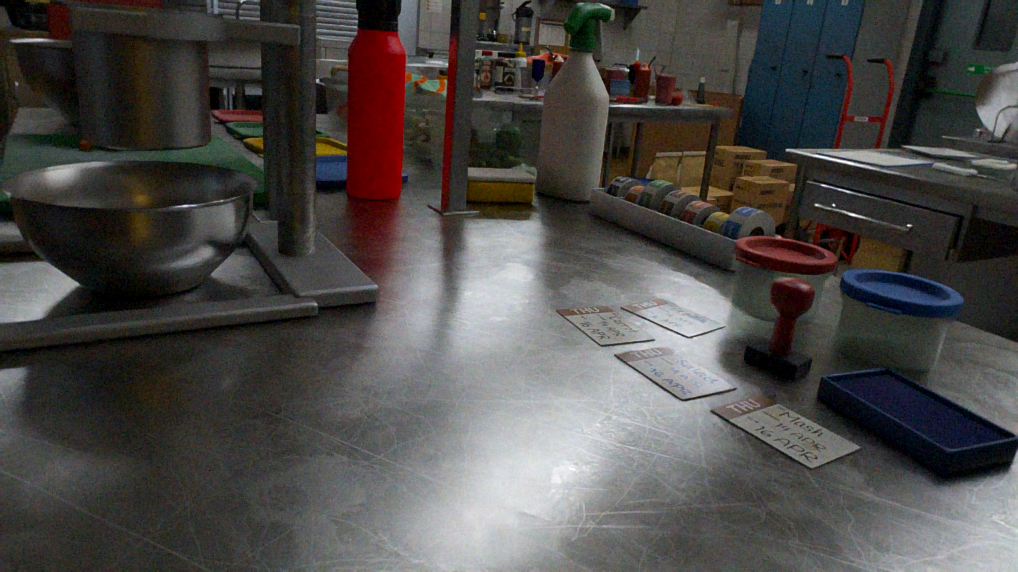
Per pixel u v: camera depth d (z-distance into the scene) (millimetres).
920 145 5660
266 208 819
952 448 423
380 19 889
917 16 5483
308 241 651
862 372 511
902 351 598
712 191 4482
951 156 2423
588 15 987
